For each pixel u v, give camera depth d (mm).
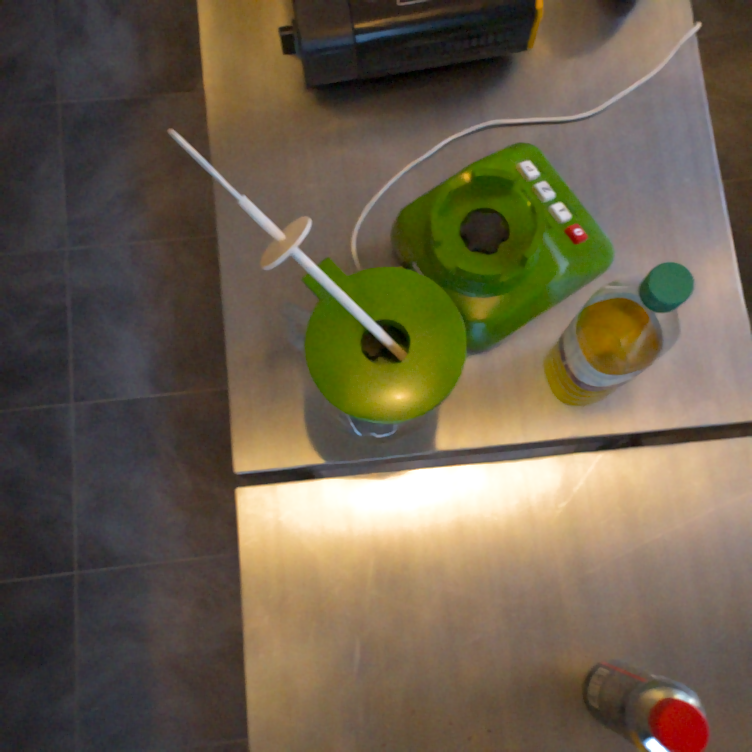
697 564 920
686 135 1024
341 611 913
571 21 1057
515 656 902
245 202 645
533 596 915
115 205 1875
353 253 992
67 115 1920
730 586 915
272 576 922
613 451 946
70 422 1775
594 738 885
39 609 1697
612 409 956
